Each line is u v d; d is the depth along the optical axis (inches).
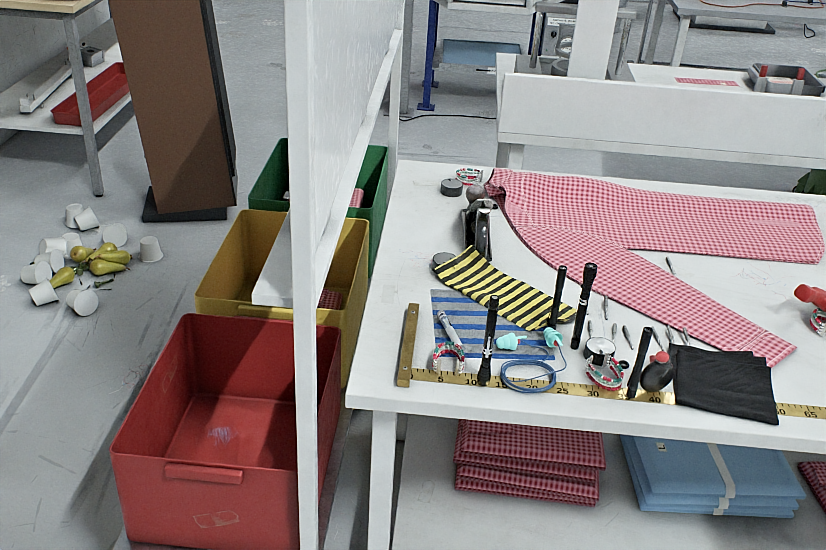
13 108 143.95
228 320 71.78
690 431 50.29
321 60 42.92
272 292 48.89
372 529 60.51
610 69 94.99
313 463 54.24
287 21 38.48
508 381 52.19
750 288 64.01
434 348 55.37
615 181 79.12
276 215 88.38
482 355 51.27
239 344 73.14
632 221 71.62
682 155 85.60
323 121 45.33
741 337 57.88
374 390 51.41
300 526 57.73
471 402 50.95
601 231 69.82
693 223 71.92
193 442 71.39
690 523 74.02
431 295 60.69
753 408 51.58
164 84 123.98
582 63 84.42
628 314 60.06
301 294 46.90
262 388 75.74
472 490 75.71
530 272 64.24
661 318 59.40
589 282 52.97
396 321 57.76
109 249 124.91
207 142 130.11
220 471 56.78
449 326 56.40
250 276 92.97
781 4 159.44
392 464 56.75
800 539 73.15
